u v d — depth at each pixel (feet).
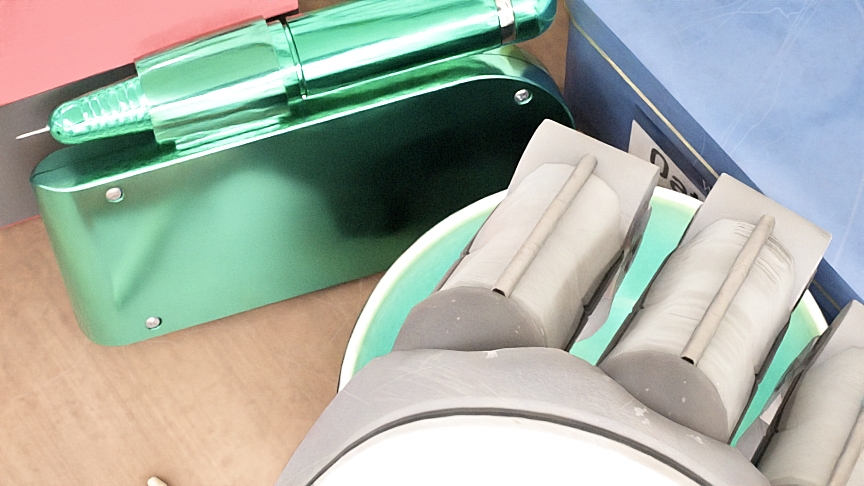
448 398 0.809
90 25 1.822
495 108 1.876
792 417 0.922
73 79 1.810
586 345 1.874
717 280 0.928
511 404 0.807
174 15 1.828
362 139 1.858
